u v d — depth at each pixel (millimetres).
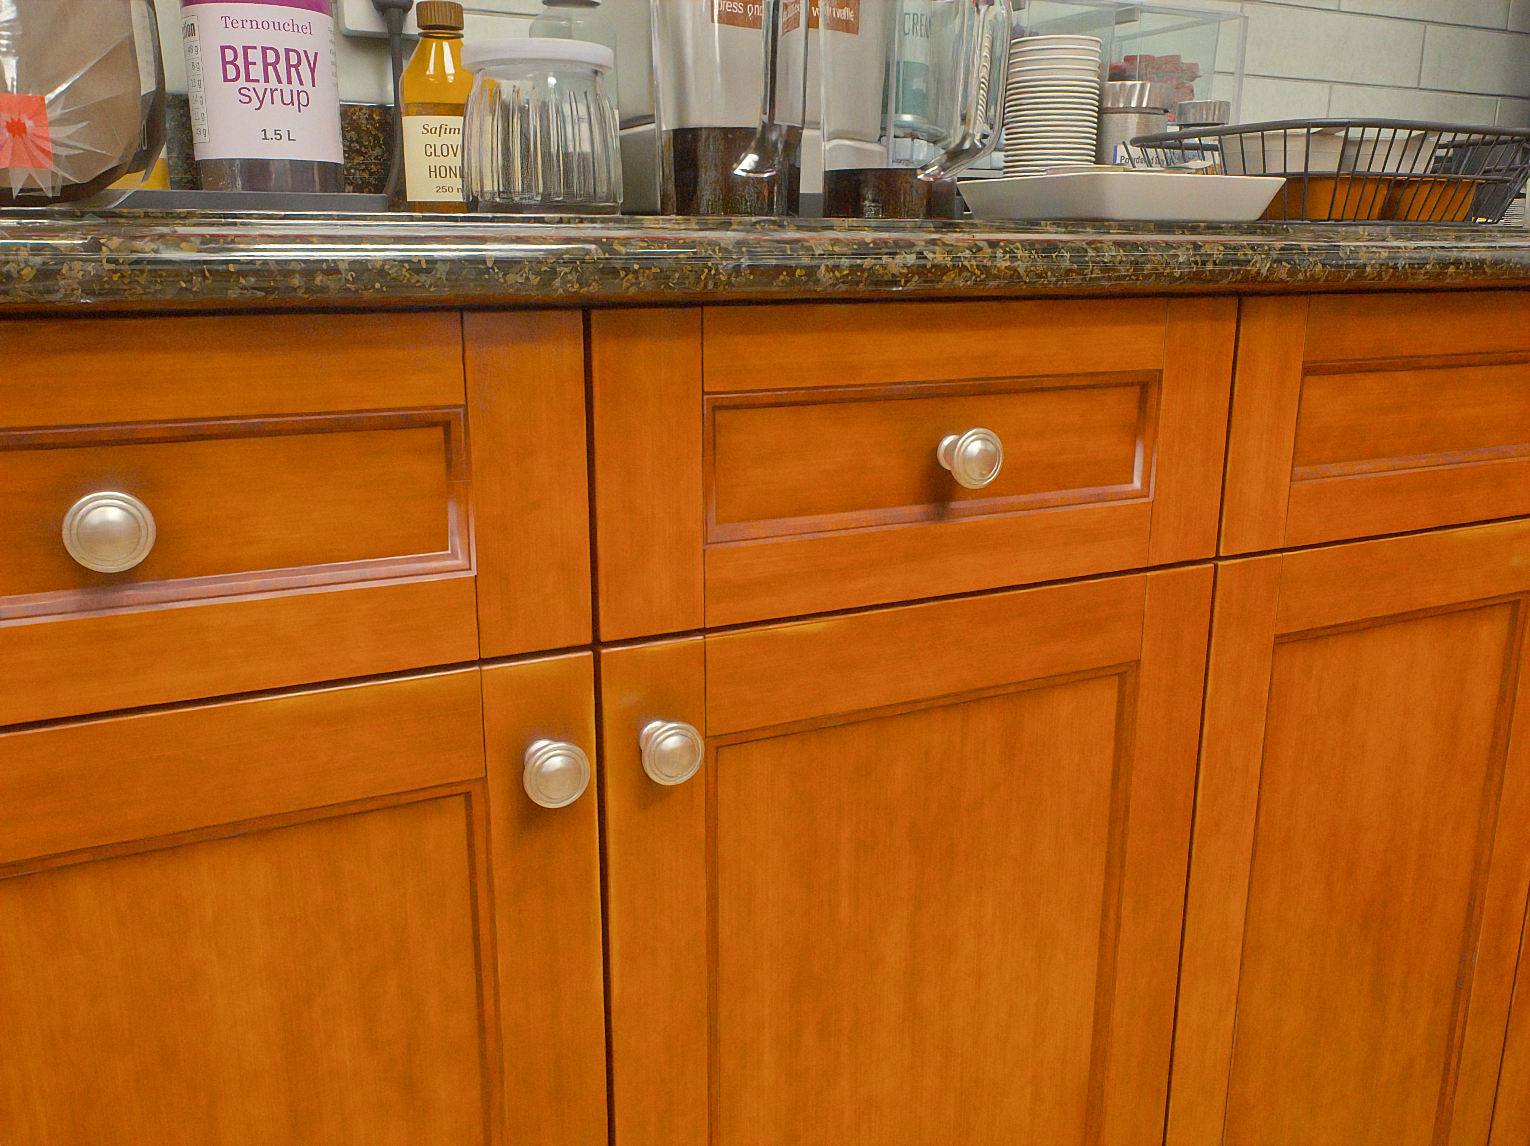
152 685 499
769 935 668
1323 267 690
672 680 601
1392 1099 962
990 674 687
